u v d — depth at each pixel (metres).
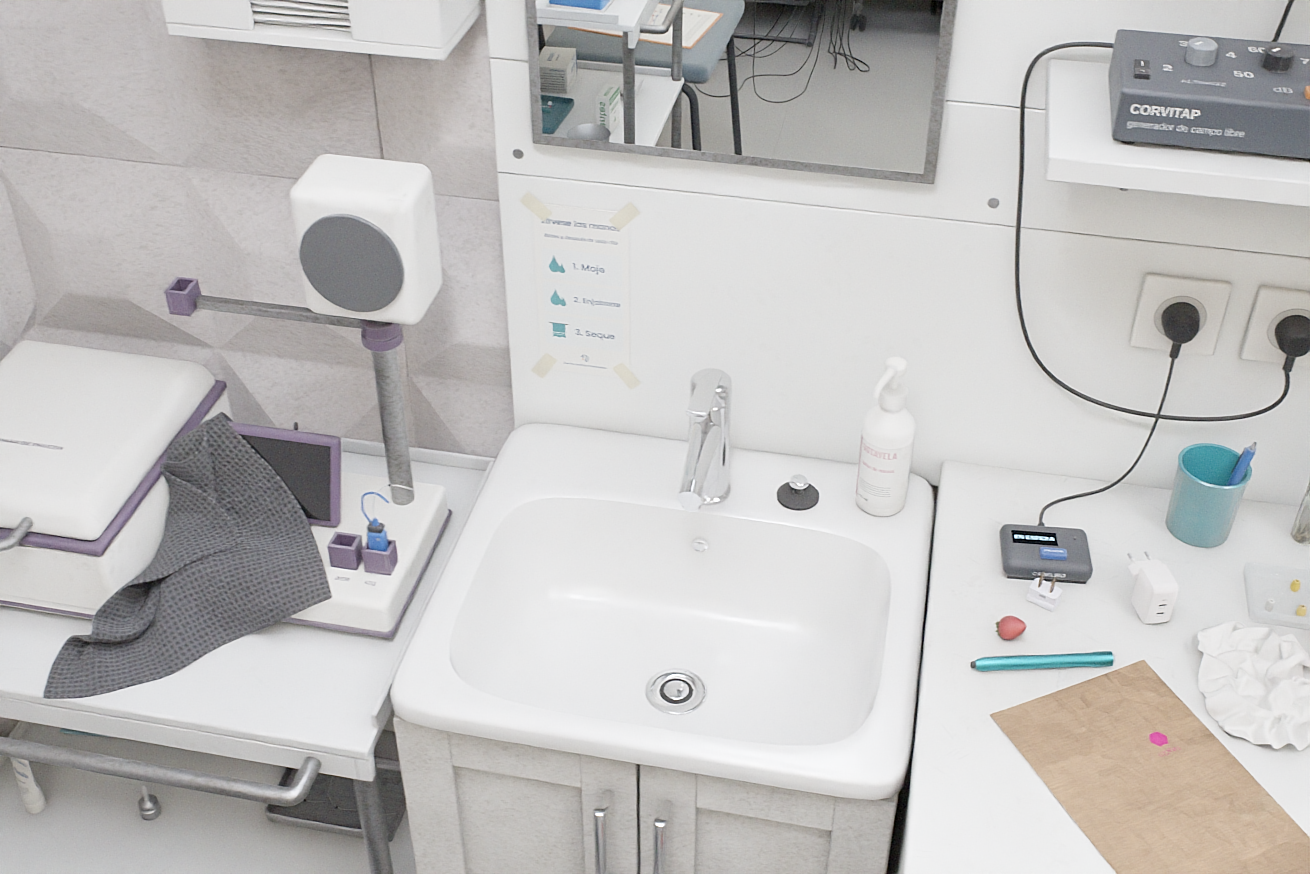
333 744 1.458
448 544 1.687
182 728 1.491
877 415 1.574
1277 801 1.309
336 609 1.547
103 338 1.903
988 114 1.432
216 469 1.613
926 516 1.636
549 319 1.679
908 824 1.291
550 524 1.682
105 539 1.521
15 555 1.539
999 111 1.428
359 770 1.471
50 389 1.658
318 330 1.787
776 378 1.665
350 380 1.854
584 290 1.646
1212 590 1.518
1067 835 1.279
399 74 1.577
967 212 1.497
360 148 1.650
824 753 1.374
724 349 1.656
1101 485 1.648
